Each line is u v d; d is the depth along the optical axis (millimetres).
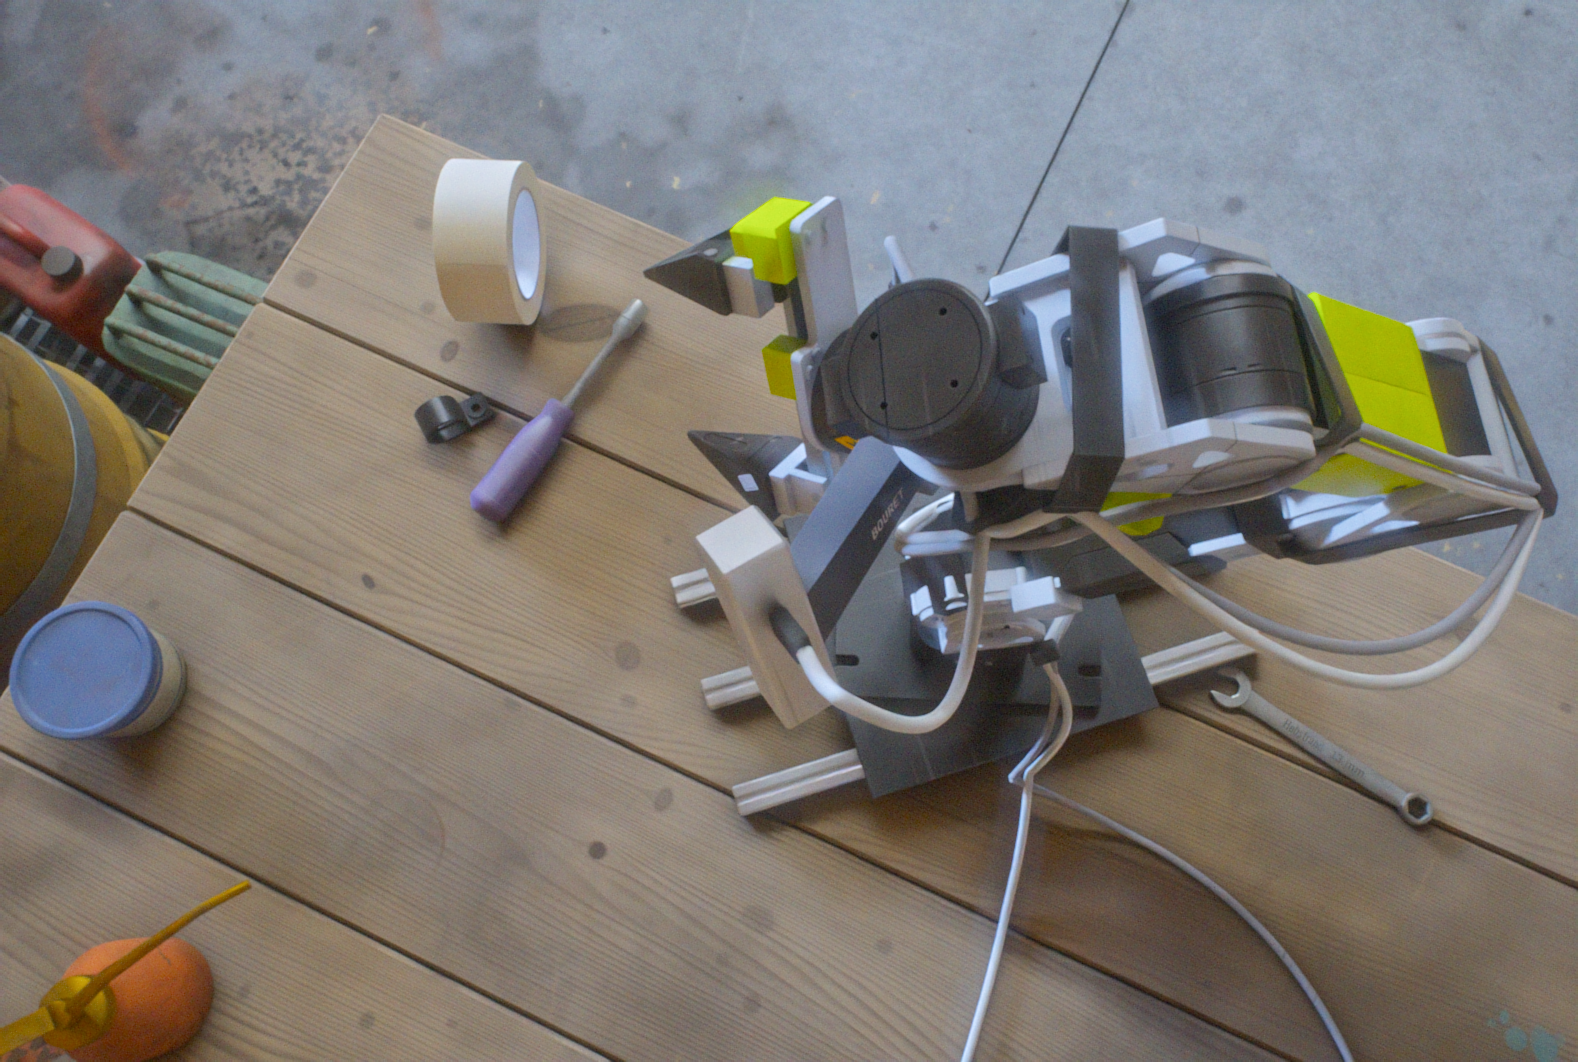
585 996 780
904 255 424
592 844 805
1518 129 1935
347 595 849
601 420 884
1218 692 833
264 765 817
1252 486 415
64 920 791
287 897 798
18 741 821
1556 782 818
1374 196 1902
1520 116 1941
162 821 807
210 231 1879
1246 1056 772
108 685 770
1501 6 1996
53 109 1935
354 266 915
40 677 772
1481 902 797
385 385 890
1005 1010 778
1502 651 841
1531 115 1942
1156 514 429
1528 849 806
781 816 811
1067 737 824
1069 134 1930
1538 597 1733
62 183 1900
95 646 777
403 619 844
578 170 1910
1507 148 1926
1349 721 828
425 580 852
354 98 1942
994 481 416
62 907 793
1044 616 665
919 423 381
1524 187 1907
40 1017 667
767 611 400
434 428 849
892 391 388
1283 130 1933
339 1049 771
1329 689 834
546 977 783
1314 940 790
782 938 789
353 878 798
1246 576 854
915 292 390
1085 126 1934
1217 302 406
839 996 780
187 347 1380
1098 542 625
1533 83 1957
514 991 780
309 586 850
